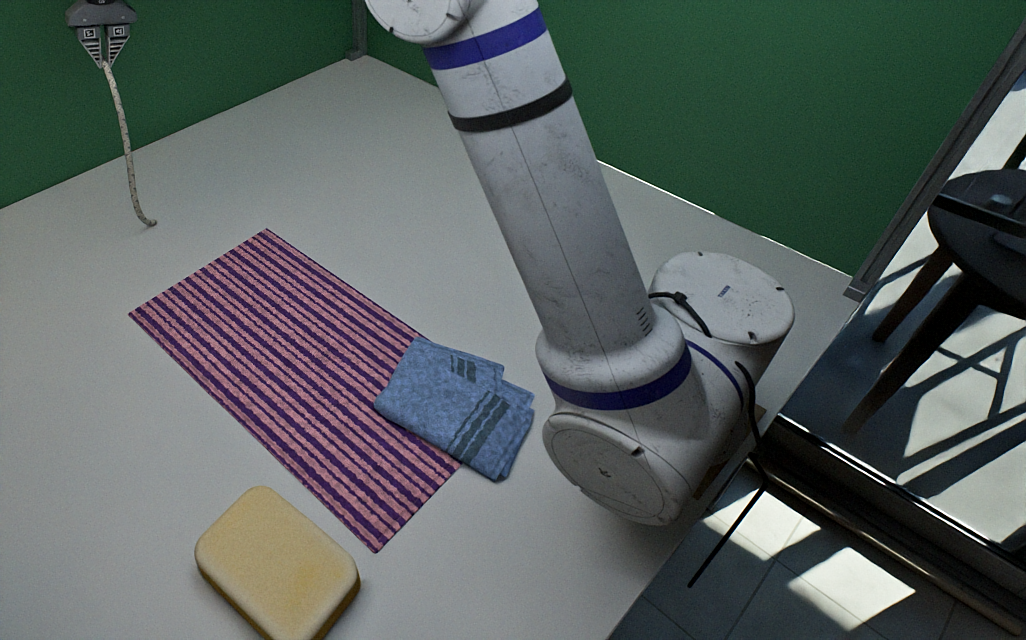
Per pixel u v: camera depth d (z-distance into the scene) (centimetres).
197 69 169.1
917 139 108.7
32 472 102.0
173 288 130.2
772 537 170.8
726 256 92.8
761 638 153.7
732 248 133.5
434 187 152.2
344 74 194.4
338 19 192.7
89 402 111.3
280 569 85.1
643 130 145.1
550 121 66.2
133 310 126.2
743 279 89.4
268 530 88.9
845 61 111.2
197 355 117.5
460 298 126.0
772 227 133.6
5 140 145.2
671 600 160.5
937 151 104.8
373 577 88.6
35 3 135.7
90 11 118.5
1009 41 92.9
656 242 135.7
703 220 140.2
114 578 89.7
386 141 167.1
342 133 170.6
